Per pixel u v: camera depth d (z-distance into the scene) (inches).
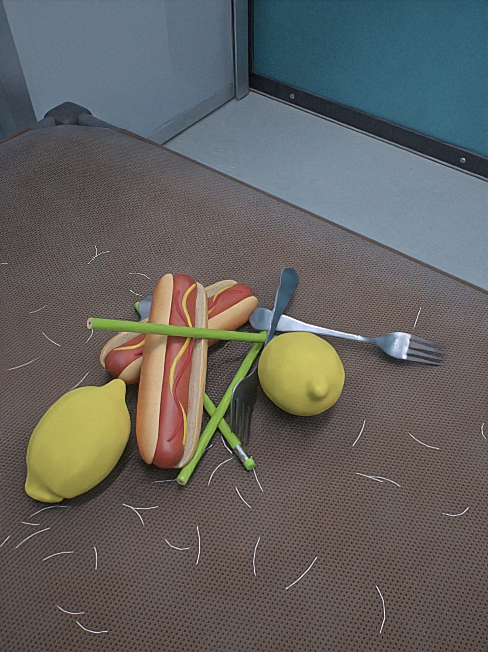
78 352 21.16
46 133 29.73
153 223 25.43
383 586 16.00
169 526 17.13
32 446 16.65
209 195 26.50
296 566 16.37
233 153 41.52
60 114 30.87
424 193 38.47
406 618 15.48
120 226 25.34
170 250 24.38
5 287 23.17
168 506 17.52
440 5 34.83
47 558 16.56
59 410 16.74
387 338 20.32
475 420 19.16
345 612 15.60
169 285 18.73
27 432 19.12
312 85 43.46
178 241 24.71
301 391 17.25
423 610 15.60
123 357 18.73
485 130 37.56
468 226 36.38
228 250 24.31
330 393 17.42
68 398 16.95
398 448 18.60
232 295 21.22
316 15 40.02
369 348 21.07
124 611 15.67
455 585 15.98
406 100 39.64
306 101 44.34
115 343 19.28
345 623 15.43
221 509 17.44
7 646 15.13
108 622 15.50
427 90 38.35
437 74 37.34
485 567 16.26
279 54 43.64
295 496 17.67
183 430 17.33
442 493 17.64
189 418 17.79
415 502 17.48
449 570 16.23
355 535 16.90
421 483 17.85
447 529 16.95
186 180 27.20
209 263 23.88
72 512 17.42
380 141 42.27
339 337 21.41
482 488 17.71
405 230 36.20
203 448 17.95
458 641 15.11
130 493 17.78
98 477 16.85
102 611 15.67
